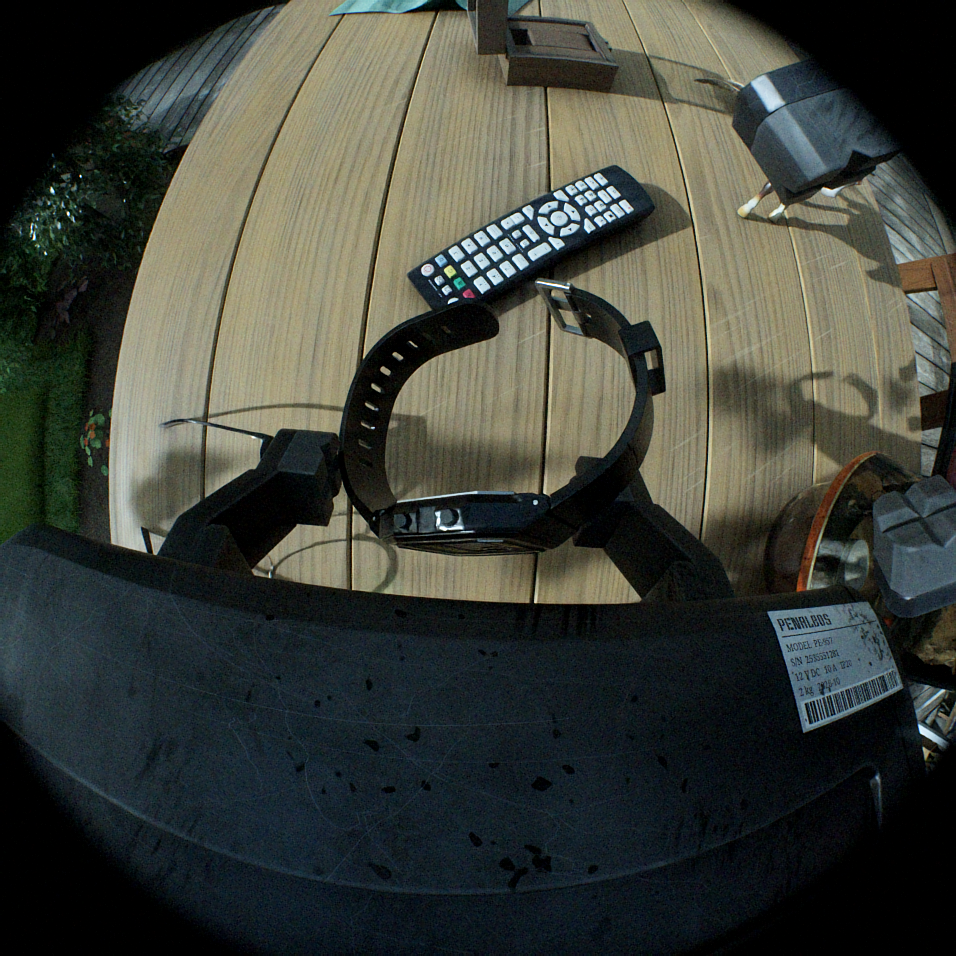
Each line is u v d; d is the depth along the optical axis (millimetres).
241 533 70
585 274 248
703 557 70
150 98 775
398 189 242
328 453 85
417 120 238
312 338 246
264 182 238
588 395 252
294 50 227
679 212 247
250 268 242
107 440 966
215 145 233
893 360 256
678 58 236
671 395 253
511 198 244
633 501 82
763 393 254
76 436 963
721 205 247
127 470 246
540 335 249
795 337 253
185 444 247
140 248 835
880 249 250
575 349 250
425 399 250
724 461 255
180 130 802
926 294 1005
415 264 245
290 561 252
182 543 56
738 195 246
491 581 255
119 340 953
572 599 257
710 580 66
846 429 257
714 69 237
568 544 255
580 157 243
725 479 256
